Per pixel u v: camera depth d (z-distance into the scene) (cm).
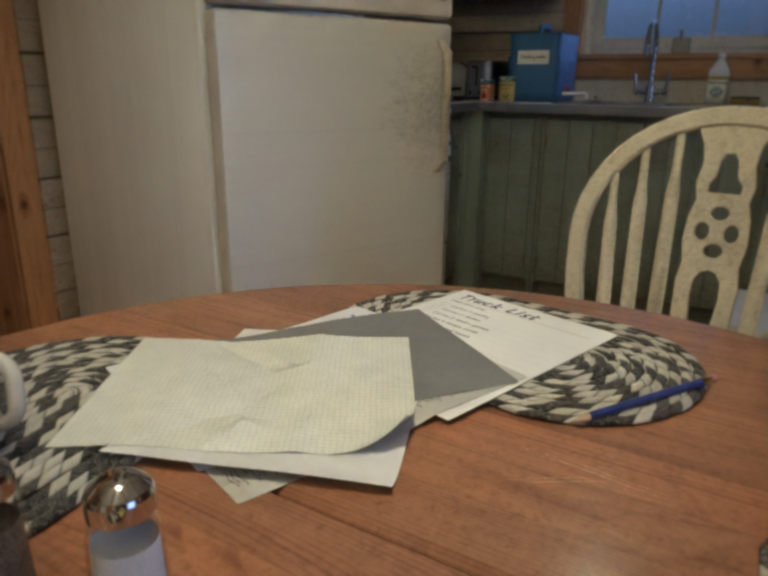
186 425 52.4
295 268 179.5
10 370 45.1
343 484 46.1
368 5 171.9
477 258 329.7
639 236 109.6
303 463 48.1
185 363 62.8
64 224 207.2
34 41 189.8
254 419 54.1
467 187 319.7
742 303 193.3
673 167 106.6
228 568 38.1
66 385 59.2
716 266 103.4
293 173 171.9
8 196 190.4
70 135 190.7
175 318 77.4
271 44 159.7
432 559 39.0
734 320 179.4
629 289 110.5
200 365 62.5
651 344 69.9
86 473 46.1
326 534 41.1
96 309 206.0
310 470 46.8
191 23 156.1
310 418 53.9
